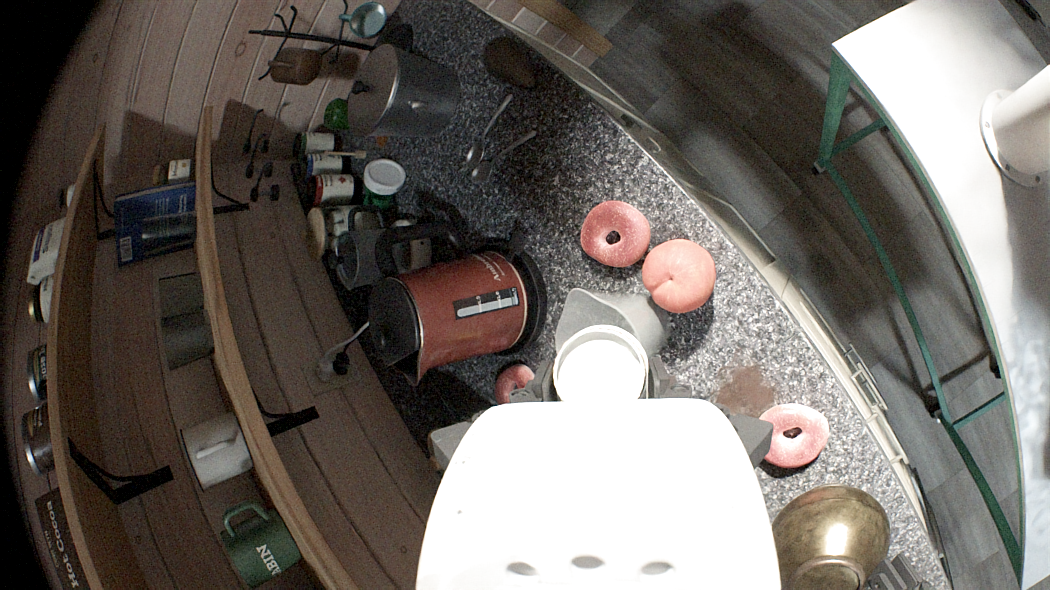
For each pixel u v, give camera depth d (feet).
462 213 2.074
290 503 0.981
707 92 3.940
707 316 1.597
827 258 3.831
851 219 3.602
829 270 3.850
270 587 1.098
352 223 1.857
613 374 0.700
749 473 0.346
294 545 1.064
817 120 3.480
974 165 0.944
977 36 0.717
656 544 0.204
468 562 0.208
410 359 1.640
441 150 2.056
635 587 0.168
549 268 1.890
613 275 1.746
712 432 0.419
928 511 2.084
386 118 1.596
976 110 0.862
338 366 2.052
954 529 3.503
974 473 2.161
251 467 1.147
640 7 3.932
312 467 1.666
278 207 2.321
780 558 1.249
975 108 0.862
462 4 1.756
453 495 0.316
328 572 0.937
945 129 0.969
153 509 0.759
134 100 0.679
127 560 0.413
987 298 1.040
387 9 2.080
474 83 1.847
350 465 1.850
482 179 1.945
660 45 3.997
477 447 0.398
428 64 1.660
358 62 2.361
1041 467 0.948
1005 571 3.009
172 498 0.895
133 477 0.675
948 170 1.013
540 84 1.675
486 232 2.022
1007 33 0.604
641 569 0.225
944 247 3.139
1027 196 0.835
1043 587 2.484
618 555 0.201
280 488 0.982
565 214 1.783
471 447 0.400
